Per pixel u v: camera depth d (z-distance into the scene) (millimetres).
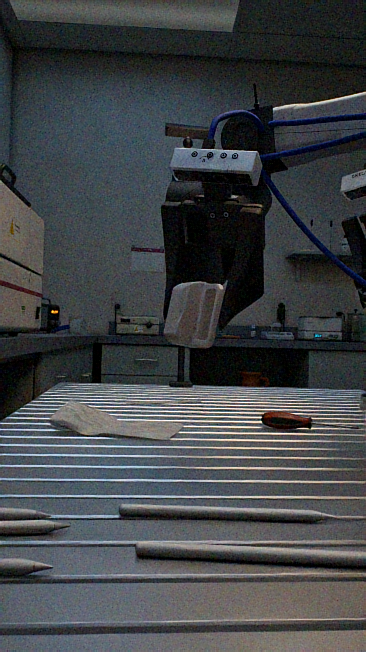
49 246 3411
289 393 1424
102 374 2827
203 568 343
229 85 3479
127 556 358
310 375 2870
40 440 723
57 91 3426
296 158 662
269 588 318
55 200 3416
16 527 387
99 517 435
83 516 434
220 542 389
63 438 741
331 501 492
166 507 435
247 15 2995
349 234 763
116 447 694
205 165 566
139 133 3447
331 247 3497
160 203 3448
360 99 616
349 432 858
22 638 259
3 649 250
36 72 3421
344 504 484
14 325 1202
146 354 2831
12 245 1165
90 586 314
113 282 3427
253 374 2783
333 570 346
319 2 2860
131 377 2825
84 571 333
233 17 2997
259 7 2919
